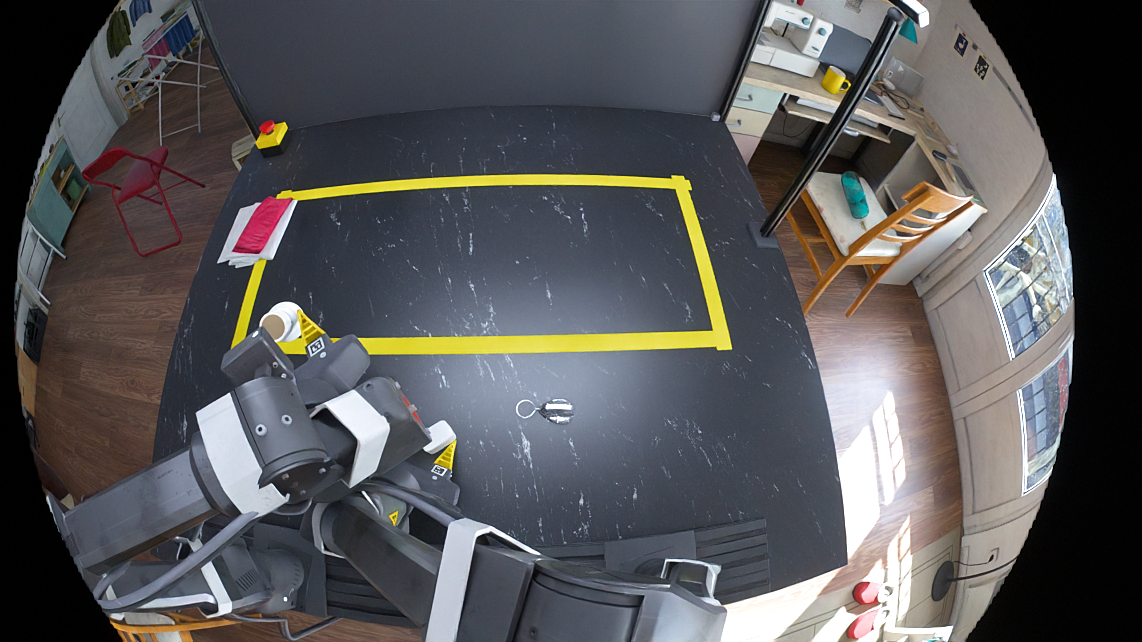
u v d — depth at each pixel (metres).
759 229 0.777
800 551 0.514
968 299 1.341
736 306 0.707
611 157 0.861
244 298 0.680
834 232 1.260
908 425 1.387
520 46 0.787
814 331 1.586
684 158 0.875
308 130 0.902
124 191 1.373
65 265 1.633
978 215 1.127
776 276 0.741
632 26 0.740
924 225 1.284
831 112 1.336
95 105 1.855
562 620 0.136
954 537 1.101
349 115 0.906
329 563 0.460
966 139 1.163
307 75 0.772
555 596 0.143
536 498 0.557
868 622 0.952
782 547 0.519
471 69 0.833
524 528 0.537
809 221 1.875
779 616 1.067
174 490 0.152
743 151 1.540
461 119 0.909
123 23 1.543
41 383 1.187
